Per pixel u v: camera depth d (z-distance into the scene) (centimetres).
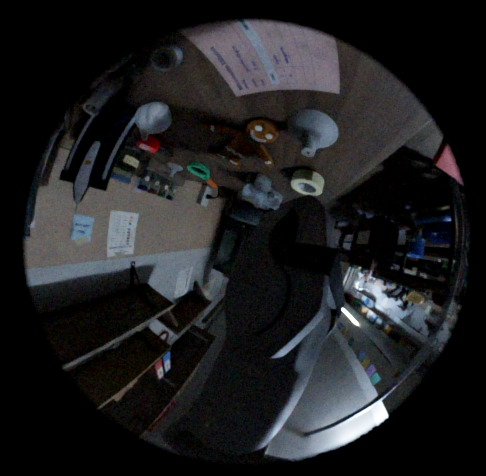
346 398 50.4
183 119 10.8
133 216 34.6
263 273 6.8
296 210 9.0
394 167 44.5
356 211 152.1
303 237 6.5
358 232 145.1
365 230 128.6
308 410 50.2
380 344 158.8
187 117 10.5
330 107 5.1
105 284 26.8
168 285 67.0
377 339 185.2
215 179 35.2
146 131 8.2
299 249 6.0
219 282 173.0
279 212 10.7
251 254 8.6
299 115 7.2
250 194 28.8
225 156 19.0
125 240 33.8
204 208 80.1
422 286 27.6
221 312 213.2
